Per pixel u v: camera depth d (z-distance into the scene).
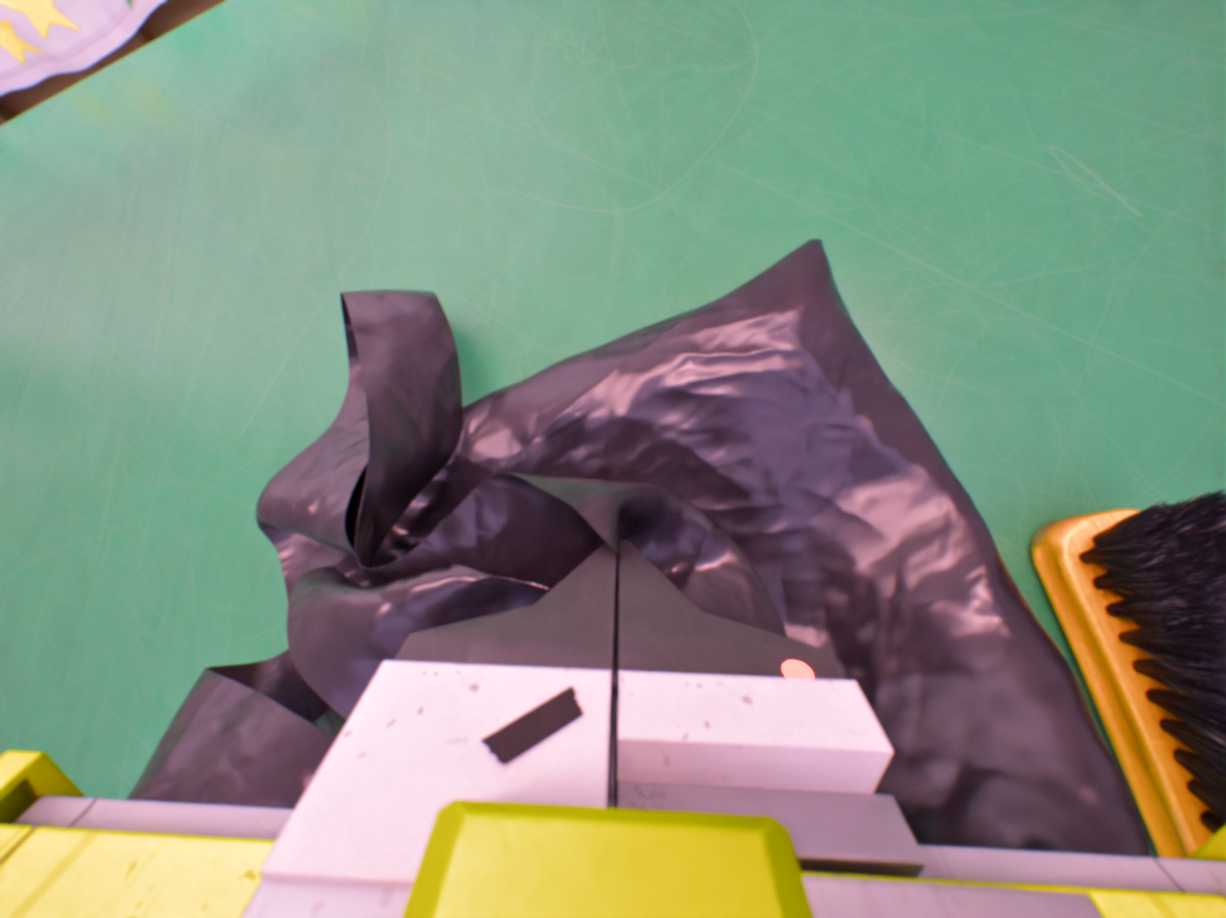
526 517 0.144
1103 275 0.205
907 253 0.220
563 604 0.092
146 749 0.238
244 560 0.248
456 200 0.268
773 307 0.183
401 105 0.287
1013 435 0.199
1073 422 0.196
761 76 0.250
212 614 0.245
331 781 0.055
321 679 0.135
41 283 0.310
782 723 0.063
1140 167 0.210
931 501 0.176
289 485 0.216
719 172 0.244
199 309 0.284
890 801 0.063
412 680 0.068
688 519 0.149
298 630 0.138
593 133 0.261
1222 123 0.208
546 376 0.212
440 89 0.284
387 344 0.195
